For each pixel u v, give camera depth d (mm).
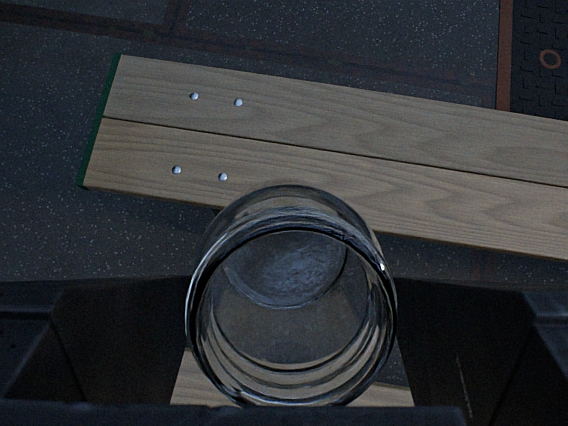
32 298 62
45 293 63
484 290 76
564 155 719
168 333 118
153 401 105
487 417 74
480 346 78
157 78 741
